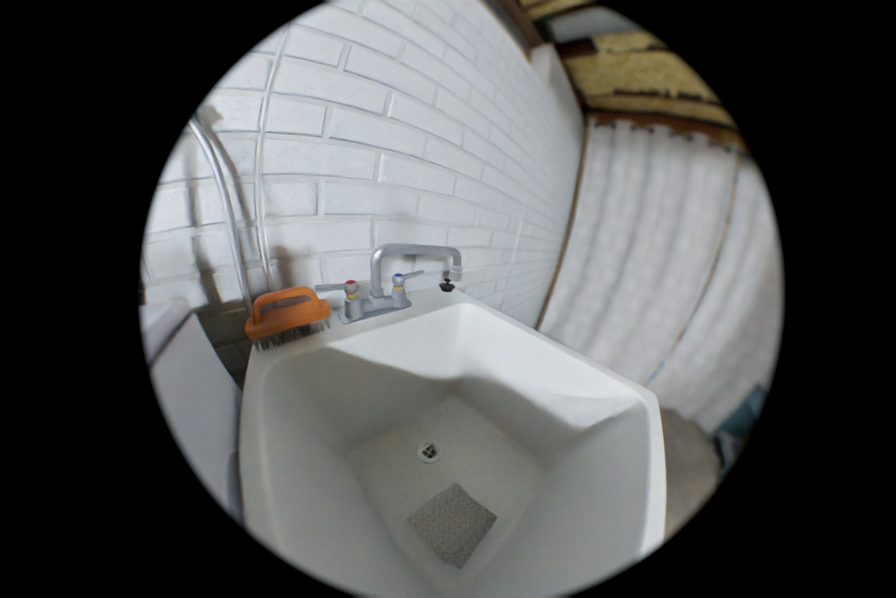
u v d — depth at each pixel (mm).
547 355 331
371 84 202
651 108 562
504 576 81
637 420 178
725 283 531
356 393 292
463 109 358
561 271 1450
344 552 59
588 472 188
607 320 1222
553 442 319
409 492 255
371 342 294
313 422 219
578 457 254
